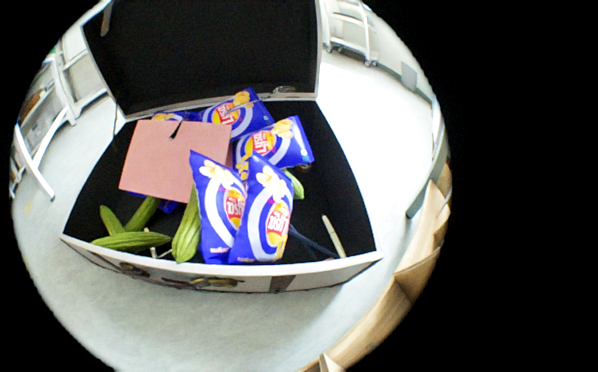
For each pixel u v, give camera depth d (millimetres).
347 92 756
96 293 312
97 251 231
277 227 257
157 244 331
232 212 258
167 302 305
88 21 194
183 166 380
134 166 392
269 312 273
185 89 493
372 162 449
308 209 386
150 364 195
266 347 225
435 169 182
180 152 387
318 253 319
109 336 232
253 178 247
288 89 422
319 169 452
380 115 604
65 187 610
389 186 385
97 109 1234
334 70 1002
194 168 259
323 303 260
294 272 184
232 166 402
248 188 246
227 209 252
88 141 840
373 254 171
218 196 252
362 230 223
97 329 238
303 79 438
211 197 247
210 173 262
